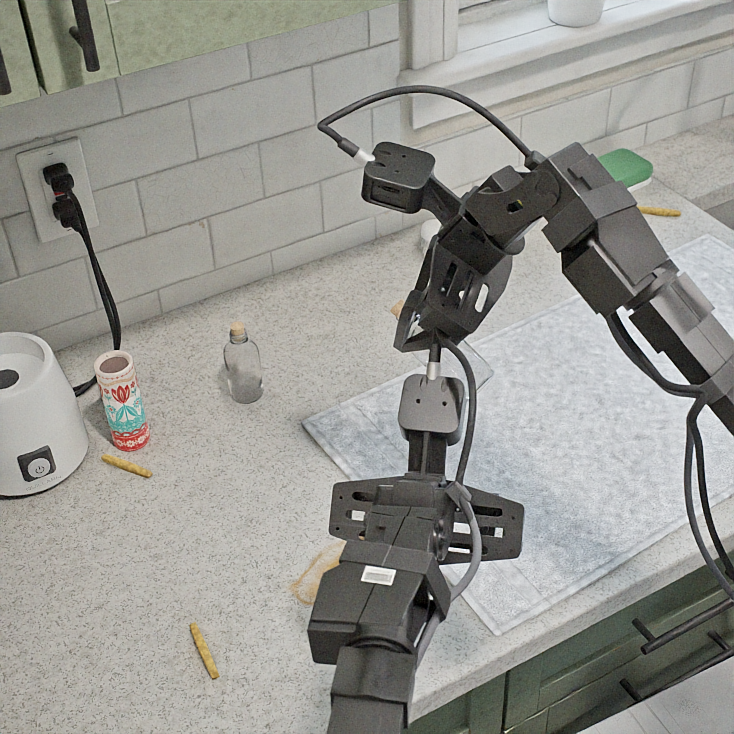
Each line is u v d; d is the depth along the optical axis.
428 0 1.313
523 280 1.411
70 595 1.055
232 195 1.336
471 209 0.802
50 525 1.123
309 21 0.887
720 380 0.741
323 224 1.433
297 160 1.355
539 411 1.220
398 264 1.447
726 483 1.129
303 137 1.340
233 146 1.297
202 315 1.379
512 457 1.168
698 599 1.204
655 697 1.112
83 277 1.296
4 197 1.189
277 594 1.047
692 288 0.768
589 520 1.098
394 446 1.186
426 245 1.439
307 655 0.994
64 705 0.964
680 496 1.118
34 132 1.164
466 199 0.822
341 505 0.860
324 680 0.974
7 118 1.141
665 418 1.205
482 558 0.837
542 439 1.187
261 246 1.402
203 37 0.848
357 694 0.630
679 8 1.491
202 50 0.854
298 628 1.017
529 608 1.020
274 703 0.958
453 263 0.857
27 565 1.084
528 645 1.002
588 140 1.592
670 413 1.210
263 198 1.362
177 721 0.948
